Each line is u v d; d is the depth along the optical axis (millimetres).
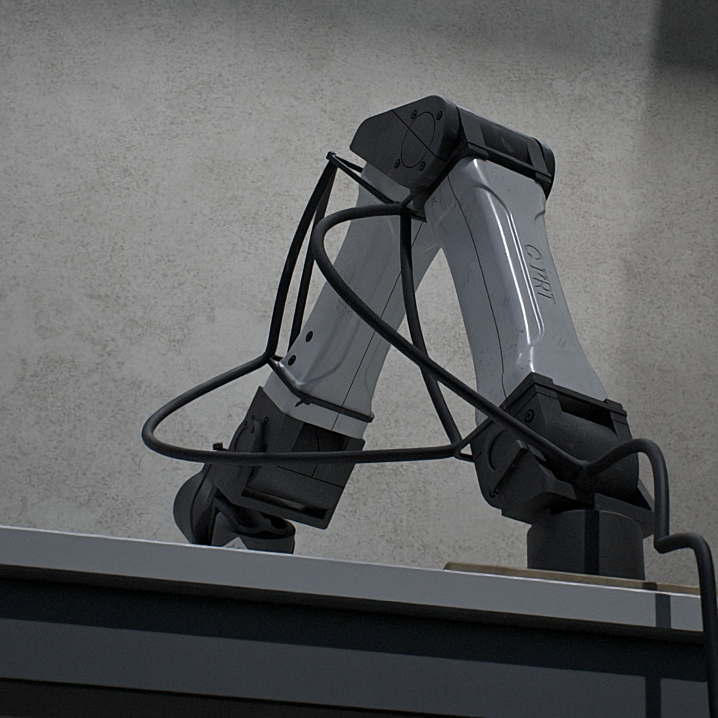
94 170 1989
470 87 2165
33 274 1906
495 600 844
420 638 837
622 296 2056
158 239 1962
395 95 2134
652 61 2250
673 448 1966
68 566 805
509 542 1865
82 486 1796
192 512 1340
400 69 2156
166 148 2025
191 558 820
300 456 1068
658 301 2064
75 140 2003
